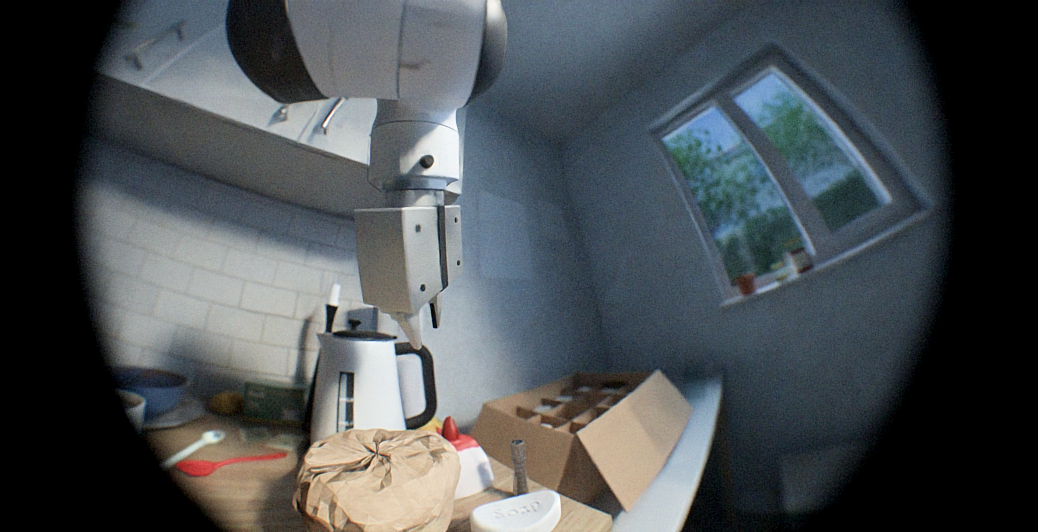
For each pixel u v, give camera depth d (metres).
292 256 0.462
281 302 0.394
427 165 0.168
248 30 0.054
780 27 0.647
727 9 0.851
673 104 1.183
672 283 0.967
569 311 1.088
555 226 1.355
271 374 0.297
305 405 0.266
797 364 0.414
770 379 0.472
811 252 0.550
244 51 0.058
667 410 0.375
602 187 1.485
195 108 0.198
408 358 0.394
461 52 0.111
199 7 0.197
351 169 0.434
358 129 0.447
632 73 1.328
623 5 0.942
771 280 0.655
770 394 0.445
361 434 0.146
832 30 0.417
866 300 0.279
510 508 0.117
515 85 1.385
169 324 0.169
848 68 0.386
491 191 1.134
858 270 0.331
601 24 1.047
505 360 0.744
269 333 0.340
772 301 0.582
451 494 0.104
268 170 0.382
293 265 0.454
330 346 0.246
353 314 0.510
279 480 0.093
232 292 0.313
